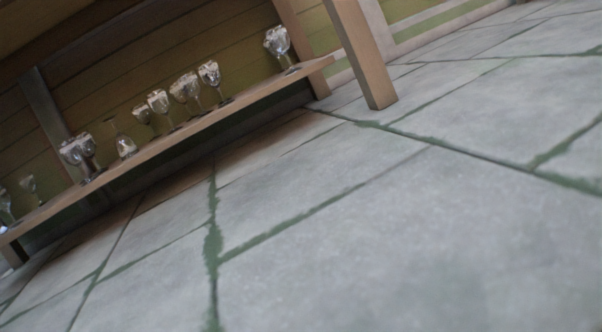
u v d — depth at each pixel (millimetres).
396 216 502
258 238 632
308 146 1024
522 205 393
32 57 1309
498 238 367
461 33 1667
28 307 871
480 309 299
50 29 1304
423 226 452
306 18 1652
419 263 394
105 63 1491
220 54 1602
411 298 352
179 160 1657
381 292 380
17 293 1057
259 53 1641
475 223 408
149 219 1103
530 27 1170
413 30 1773
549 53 825
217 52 1597
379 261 430
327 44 1702
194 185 1238
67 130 1490
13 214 1521
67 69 1454
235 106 1105
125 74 1523
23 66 1307
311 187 740
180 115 1621
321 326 373
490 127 612
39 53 1313
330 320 376
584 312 243
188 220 910
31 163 1498
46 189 1540
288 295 449
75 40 1434
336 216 582
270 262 543
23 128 1456
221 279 561
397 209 517
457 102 803
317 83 1605
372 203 566
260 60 1649
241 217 764
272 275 508
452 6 1792
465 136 626
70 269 1014
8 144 1452
